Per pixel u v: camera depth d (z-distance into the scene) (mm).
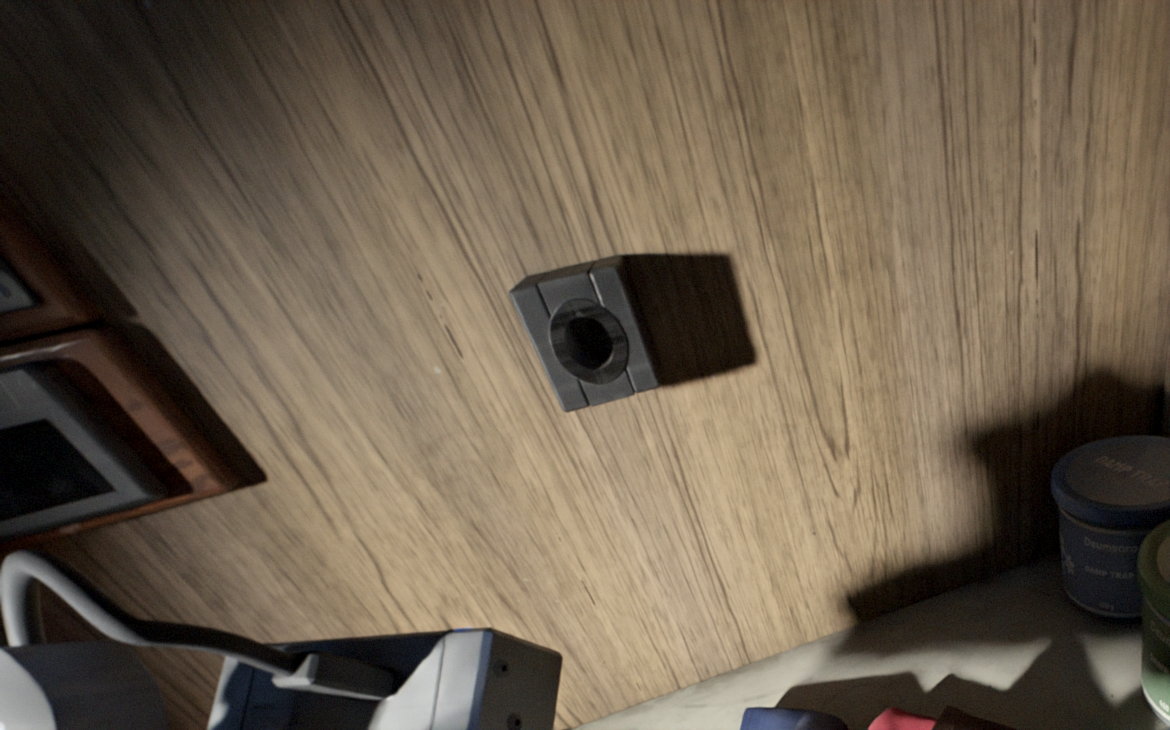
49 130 232
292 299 278
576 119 280
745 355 355
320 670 132
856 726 398
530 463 346
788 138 309
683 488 382
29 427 253
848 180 327
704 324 339
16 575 118
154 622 110
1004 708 390
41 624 128
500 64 263
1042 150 352
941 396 408
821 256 342
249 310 276
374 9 243
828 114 310
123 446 270
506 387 323
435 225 282
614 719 441
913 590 484
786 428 384
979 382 412
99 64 228
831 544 438
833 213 333
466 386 317
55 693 112
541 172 285
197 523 309
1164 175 383
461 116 267
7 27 218
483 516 352
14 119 228
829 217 333
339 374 298
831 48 297
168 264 260
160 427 275
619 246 309
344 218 271
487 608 379
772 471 396
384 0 243
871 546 450
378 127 260
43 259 242
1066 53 331
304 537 327
